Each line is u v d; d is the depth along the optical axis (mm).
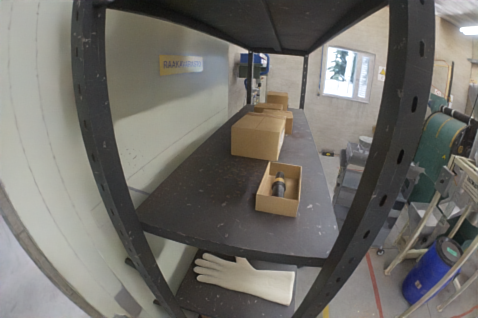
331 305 1251
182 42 552
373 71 3058
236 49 1373
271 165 485
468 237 1086
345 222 231
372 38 2755
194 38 621
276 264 686
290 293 560
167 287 438
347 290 1358
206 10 368
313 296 284
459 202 1201
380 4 161
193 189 435
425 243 1249
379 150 166
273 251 291
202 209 376
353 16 264
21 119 150
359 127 3579
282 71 3461
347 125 3625
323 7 292
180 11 357
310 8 313
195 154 598
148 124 476
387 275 1413
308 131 848
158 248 572
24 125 157
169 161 606
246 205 393
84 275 270
